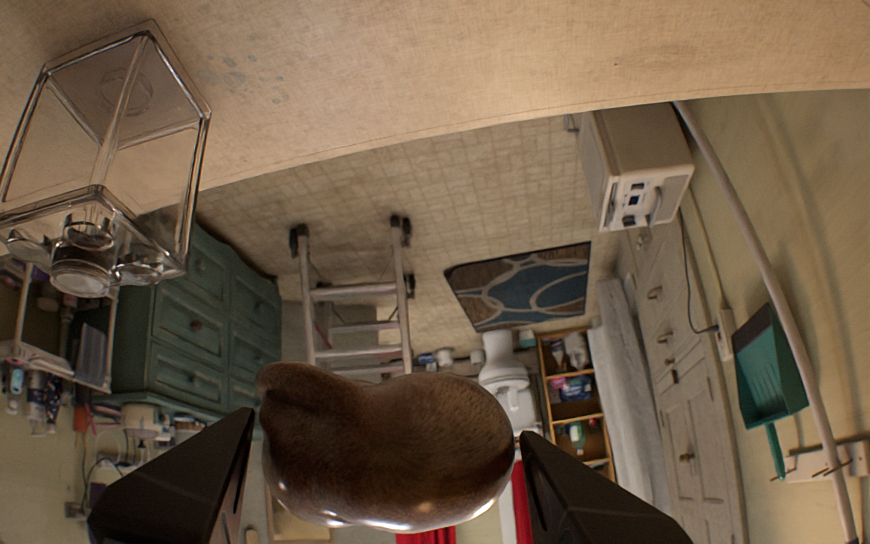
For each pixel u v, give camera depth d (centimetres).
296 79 27.5
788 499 92.6
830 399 76.0
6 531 108.1
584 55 28.0
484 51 27.3
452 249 262.8
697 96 31.6
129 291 162.4
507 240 260.0
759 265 83.0
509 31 26.0
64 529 134.5
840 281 70.7
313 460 12.3
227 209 206.0
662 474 250.5
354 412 12.7
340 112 30.6
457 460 12.7
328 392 12.8
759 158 94.3
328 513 12.7
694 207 137.5
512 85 30.0
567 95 31.1
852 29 24.7
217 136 30.7
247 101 28.4
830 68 28.4
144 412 146.9
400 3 23.7
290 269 263.8
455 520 13.4
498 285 309.3
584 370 396.4
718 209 122.5
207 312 194.2
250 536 237.3
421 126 32.7
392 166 194.4
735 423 126.0
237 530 11.4
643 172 123.3
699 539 155.2
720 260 126.7
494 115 32.4
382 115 31.3
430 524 12.8
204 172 33.8
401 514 12.2
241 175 34.9
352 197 210.4
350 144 33.5
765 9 24.2
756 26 25.5
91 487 143.9
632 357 276.3
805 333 84.9
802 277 84.1
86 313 163.0
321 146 33.3
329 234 235.7
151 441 200.0
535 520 13.3
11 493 116.0
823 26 24.8
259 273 264.0
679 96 31.6
